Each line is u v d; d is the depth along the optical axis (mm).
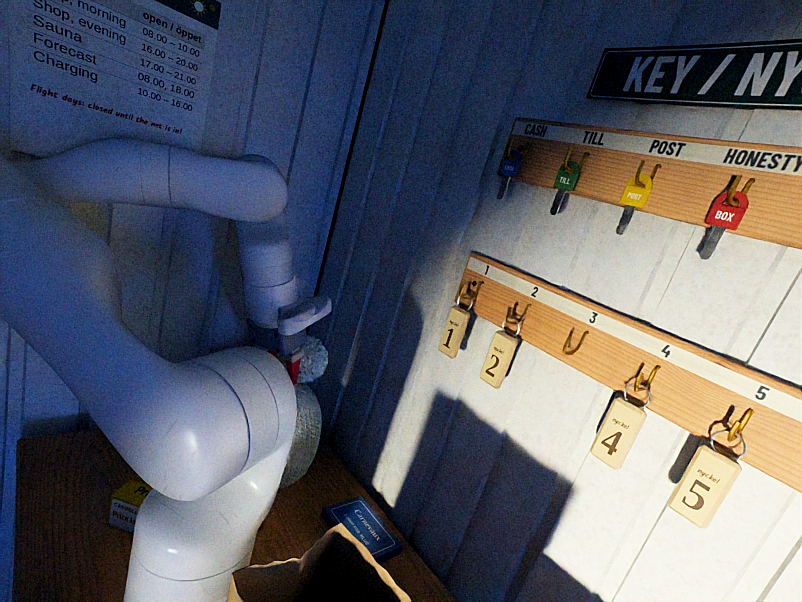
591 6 484
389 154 737
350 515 656
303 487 705
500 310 536
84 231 355
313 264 878
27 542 500
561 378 501
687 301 409
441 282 643
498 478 561
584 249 491
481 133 594
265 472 351
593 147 454
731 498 381
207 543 322
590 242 486
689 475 359
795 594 352
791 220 338
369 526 647
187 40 606
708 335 396
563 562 493
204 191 491
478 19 601
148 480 287
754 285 372
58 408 696
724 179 370
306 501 679
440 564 631
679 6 424
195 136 658
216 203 500
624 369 426
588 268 480
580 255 495
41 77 537
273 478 353
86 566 492
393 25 737
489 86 585
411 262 693
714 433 352
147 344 745
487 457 575
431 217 671
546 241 519
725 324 387
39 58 530
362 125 796
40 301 305
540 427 519
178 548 314
